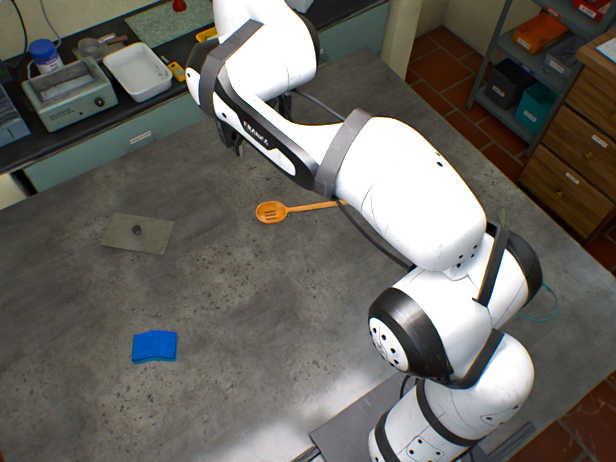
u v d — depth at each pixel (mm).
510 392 591
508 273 587
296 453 1160
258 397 1221
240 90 637
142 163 1571
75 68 1578
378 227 581
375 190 563
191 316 1321
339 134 581
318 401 1219
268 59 662
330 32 1913
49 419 1185
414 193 542
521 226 1485
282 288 1367
